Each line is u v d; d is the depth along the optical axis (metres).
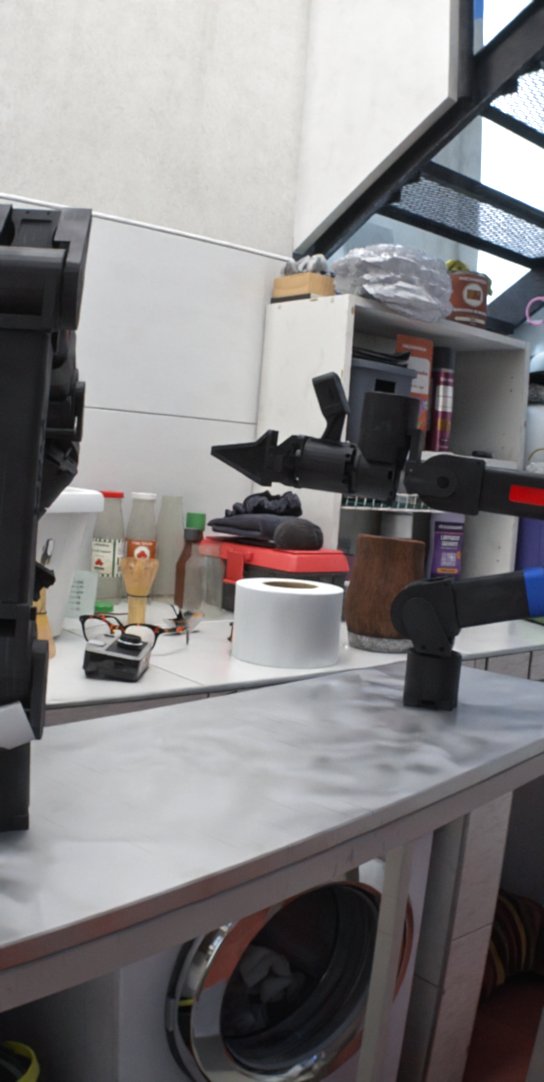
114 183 1.686
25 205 1.573
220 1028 1.186
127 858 0.557
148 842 0.586
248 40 1.836
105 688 1.085
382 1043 1.308
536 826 2.413
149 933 0.512
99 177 1.664
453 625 0.979
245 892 0.573
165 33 1.708
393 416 0.986
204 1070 1.178
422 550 1.444
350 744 0.844
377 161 1.777
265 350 1.933
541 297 2.274
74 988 1.235
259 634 1.282
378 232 2.118
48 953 0.454
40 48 1.547
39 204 1.588
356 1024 1.373
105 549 1.680
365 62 1.798
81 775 0.703
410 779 0.752
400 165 1.788
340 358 1.759
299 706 0.972
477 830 1.530
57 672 1.143
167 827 0.615
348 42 1.836
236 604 1.325
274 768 0.761
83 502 1.302
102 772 0.715
